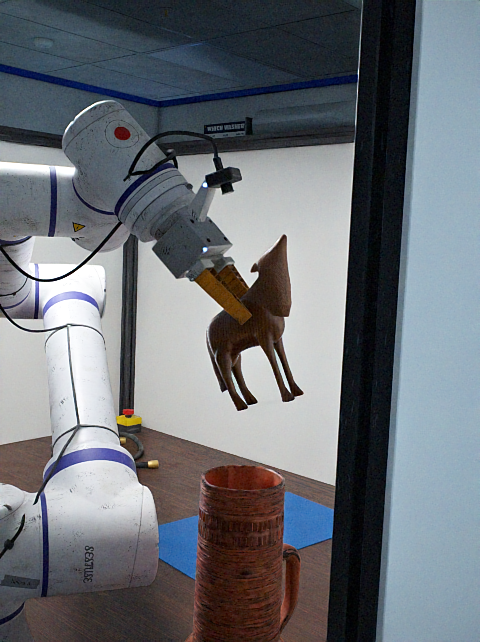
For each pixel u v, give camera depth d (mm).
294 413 2208
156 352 2629
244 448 2356
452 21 469
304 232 2151
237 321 913
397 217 462
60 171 1023
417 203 460
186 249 907
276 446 2263
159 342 2616
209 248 902
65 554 1086
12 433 2415
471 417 547
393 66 459
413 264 464
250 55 5243
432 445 506
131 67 5759
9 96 3134
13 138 2270
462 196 502
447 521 535
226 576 927
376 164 477
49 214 1007
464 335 525
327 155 2082
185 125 3658
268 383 2273
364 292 482
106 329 2652
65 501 1131
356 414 491
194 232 901
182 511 1866
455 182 493
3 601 1077
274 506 935
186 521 1796
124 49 5206
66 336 1428
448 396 517
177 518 1818
